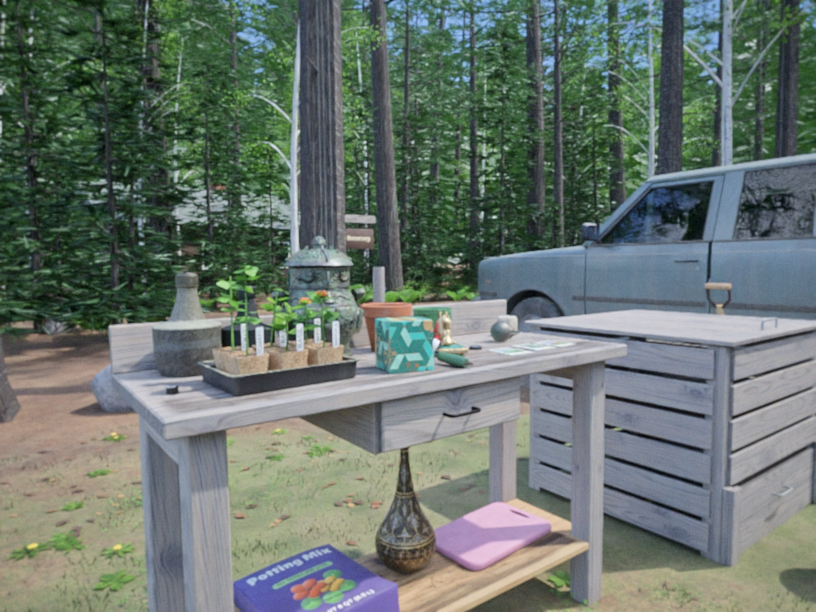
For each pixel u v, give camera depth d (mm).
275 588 1424
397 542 1591
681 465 2153
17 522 2466
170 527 1396
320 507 2603
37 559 2149
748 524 2163
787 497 2389
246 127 40744
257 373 1147
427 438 1353
